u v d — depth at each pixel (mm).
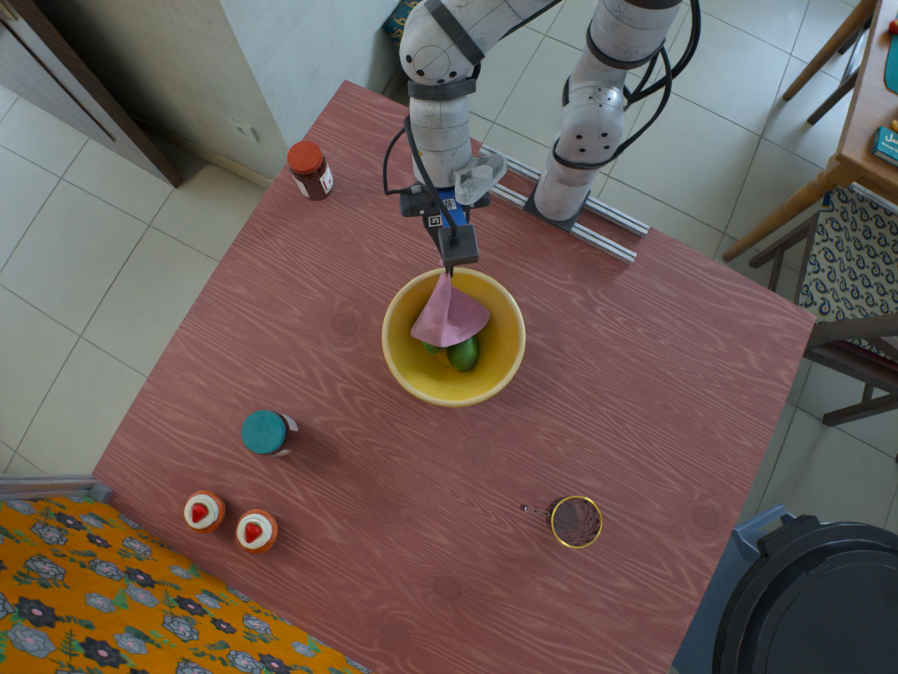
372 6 1557
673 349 1085
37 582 627
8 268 1871
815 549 1043
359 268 1110
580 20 2114
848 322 1202
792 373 1078
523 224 1135
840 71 2098
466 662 961
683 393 1067
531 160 1978
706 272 1120
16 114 2009
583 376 1072
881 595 994
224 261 1110
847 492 1748
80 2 1250
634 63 684
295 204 1138
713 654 1030
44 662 501
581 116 798
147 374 1799
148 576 830
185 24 1140
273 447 928
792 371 1079
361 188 1147
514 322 1003
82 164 1960
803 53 2110
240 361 1068
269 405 1052
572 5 2130
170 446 1032
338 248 1119
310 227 1127
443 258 660
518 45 2083
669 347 1086
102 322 1834
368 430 1045
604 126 794
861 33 1913
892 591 995
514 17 539
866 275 1408
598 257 1122
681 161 1988
